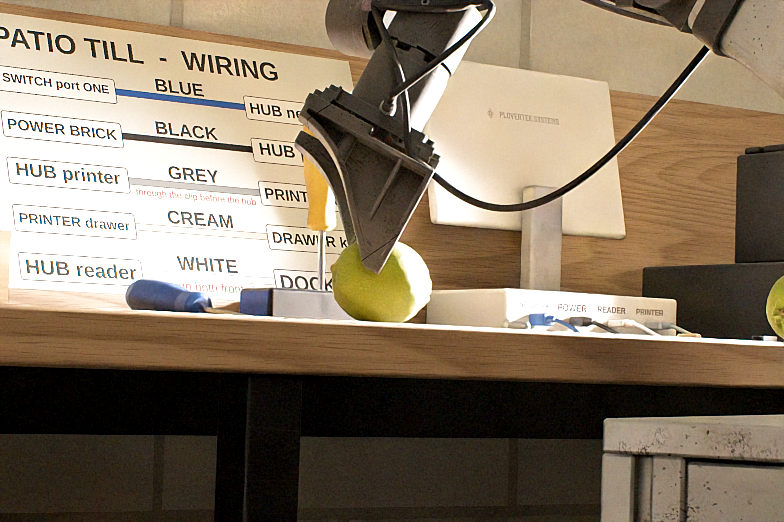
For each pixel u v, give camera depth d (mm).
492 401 2069
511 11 2207
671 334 1941
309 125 1328
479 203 1315
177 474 1948
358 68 2040
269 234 1883
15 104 1782
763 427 859
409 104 1357
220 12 1990
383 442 2091
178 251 1815
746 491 862
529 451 2204
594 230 2013
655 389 2202
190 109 1893
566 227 1992
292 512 1216
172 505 1944
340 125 1320
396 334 1228
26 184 1753
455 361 1254
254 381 1203
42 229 1743
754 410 2290
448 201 1911
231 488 1211
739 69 2409
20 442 1853
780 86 1113
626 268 2140
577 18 2262
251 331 1168
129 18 1931
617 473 888
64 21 1853
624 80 2300
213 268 1830
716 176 2289
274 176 1916
